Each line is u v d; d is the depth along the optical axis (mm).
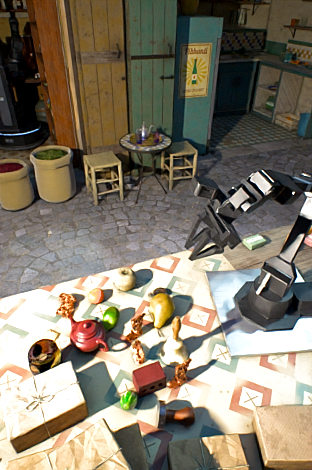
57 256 2444
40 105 4543
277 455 666
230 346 939
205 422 780
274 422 718
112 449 565
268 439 690
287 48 5076
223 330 984
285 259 967
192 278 1178
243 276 1177
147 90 3031
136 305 1070
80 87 2908
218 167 3784
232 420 785
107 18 2656
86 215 2903
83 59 2750
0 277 2250
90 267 2350
